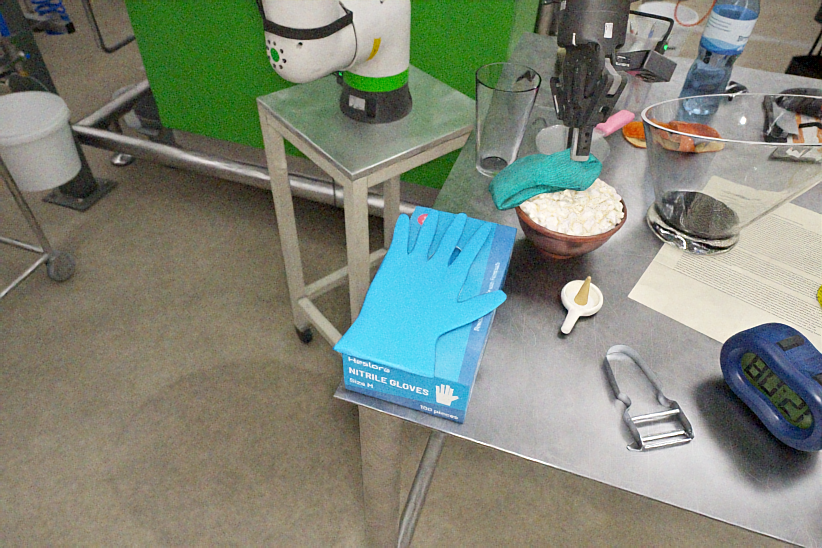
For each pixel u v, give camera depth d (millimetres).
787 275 719
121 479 1455
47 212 2204
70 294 1903
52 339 1766
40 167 1834
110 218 2191
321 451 1528
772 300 686
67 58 3160
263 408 1616
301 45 924
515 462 1524
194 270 2003
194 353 1746
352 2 978
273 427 1575
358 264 1194
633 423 545
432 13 1459
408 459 1520
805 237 774
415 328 549
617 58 648
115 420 1574
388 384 545
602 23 606
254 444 1536
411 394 545
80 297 1895
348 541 1364
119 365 1705
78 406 1601
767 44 3632
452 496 1452
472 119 1188
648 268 719
